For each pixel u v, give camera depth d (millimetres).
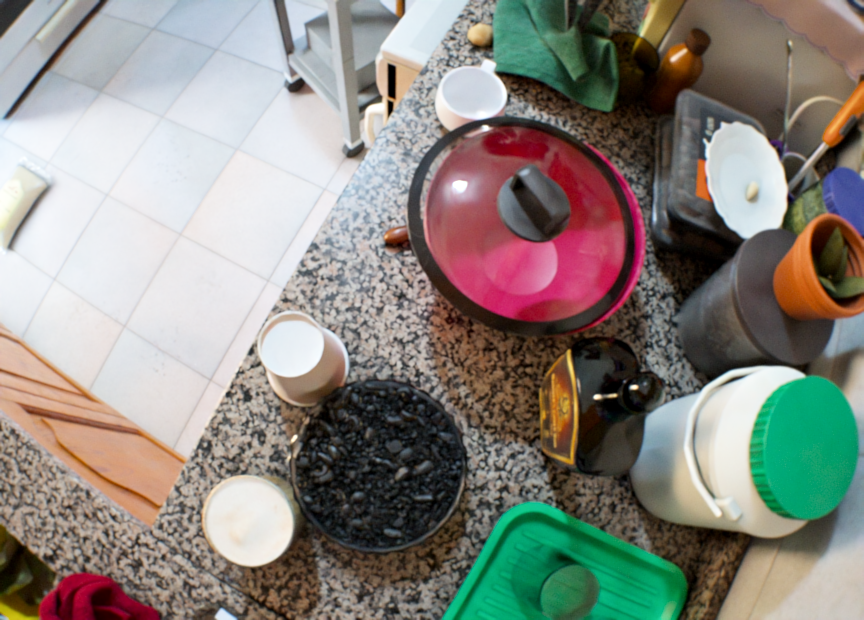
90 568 569
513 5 739
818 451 356
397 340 644
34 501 588
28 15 1579
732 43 607
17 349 1252
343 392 568
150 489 866
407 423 569
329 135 1736
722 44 619
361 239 676
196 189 1690
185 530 585
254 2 1903
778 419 364
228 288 1604
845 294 425
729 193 565
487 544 564
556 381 549
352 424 572
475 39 743
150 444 1243
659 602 555
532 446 611
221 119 1758
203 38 1859
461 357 638
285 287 661
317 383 563
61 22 1761
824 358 539
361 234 677
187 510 592
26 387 953
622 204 563
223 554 499
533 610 559
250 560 499
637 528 583
